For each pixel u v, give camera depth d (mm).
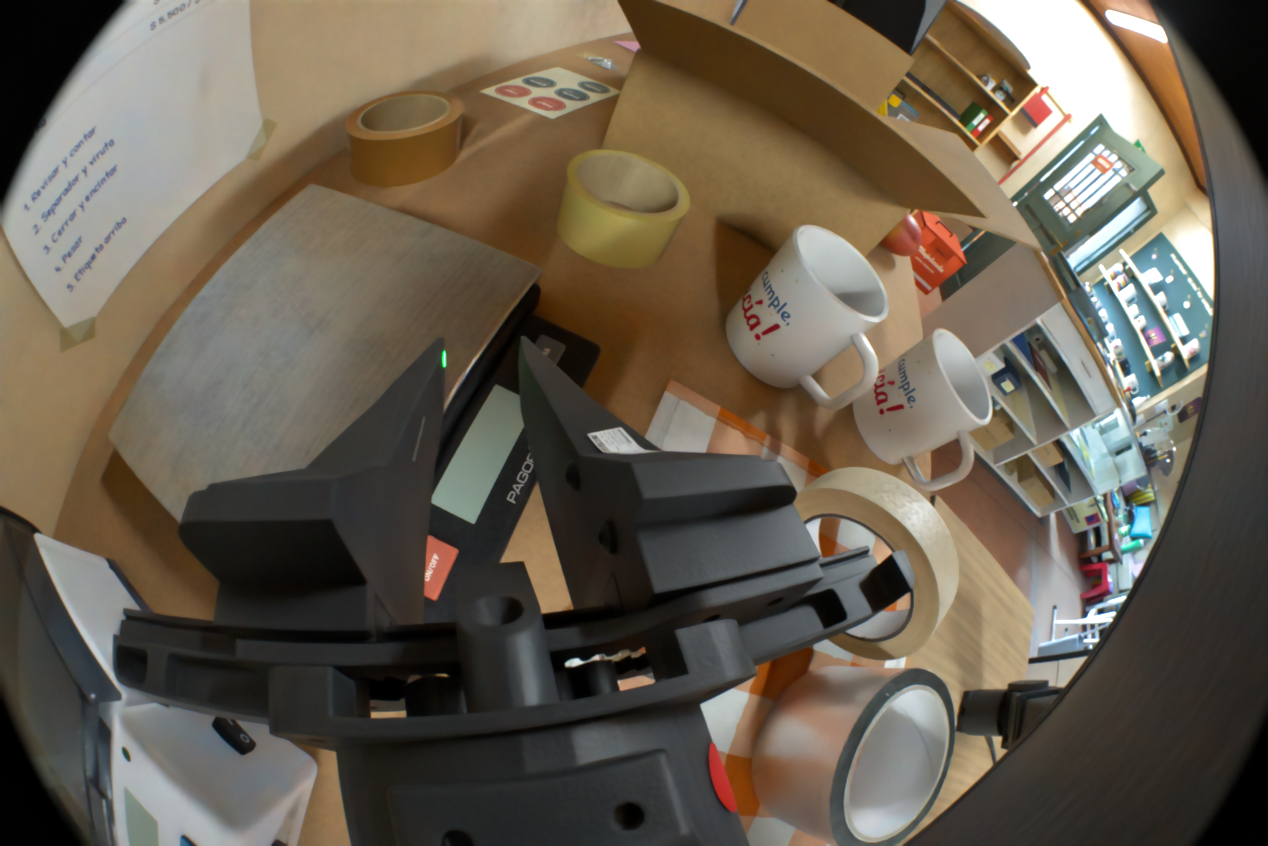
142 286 131
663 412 263
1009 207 268
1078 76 720
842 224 319
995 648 404
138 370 144
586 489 76
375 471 58
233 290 163
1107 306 1611
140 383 122
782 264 237
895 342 399
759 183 319
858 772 209
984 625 408
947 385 238
